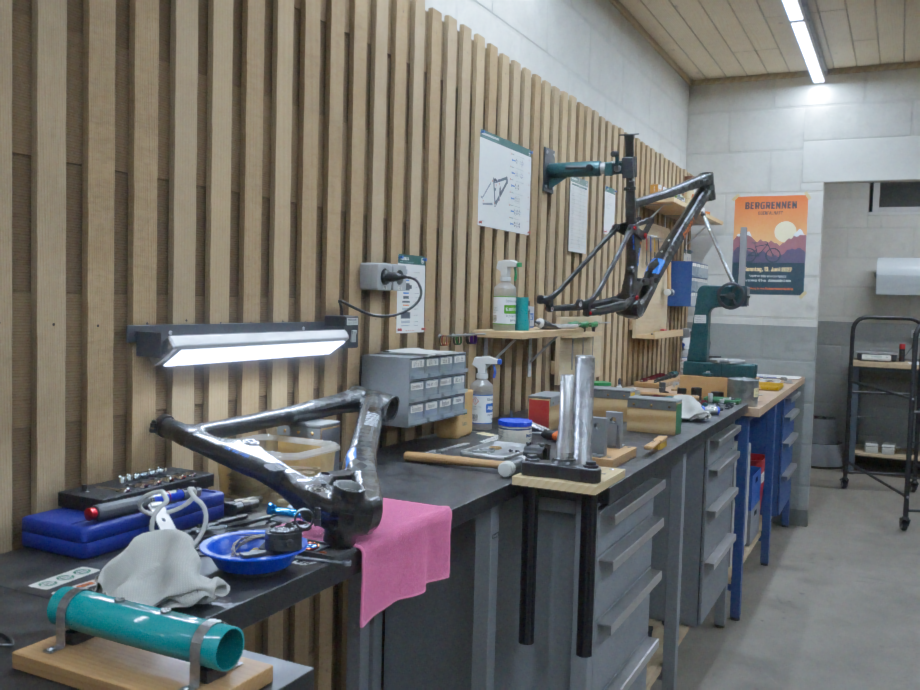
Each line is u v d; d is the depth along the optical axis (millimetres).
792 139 5234
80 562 1262
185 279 1640
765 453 4444
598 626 2001
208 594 1076
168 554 1118
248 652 964
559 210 3391
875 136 5035
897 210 7431
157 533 1156
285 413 1774
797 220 5237
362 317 2213
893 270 7073
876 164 5038
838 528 5267
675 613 2756
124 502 1353
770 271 5316
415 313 2422
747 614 3757
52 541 1295
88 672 861
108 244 1478
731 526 3732
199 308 1698
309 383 2002
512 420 2391
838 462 7204
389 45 2263
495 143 2833
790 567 4452
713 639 3465
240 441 1530
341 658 2178
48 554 1295
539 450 2095
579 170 3173
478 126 2717
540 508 1981
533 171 3133
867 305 7447
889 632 3593
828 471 7095
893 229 7339
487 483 1879
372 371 2177
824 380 7620
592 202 3736
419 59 2374
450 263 2595
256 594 1149
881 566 4513
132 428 1544
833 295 7563
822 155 5164
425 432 2509
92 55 1430
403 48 2297
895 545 4922
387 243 2296
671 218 5006
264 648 1920
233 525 1442
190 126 1632
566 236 3483
